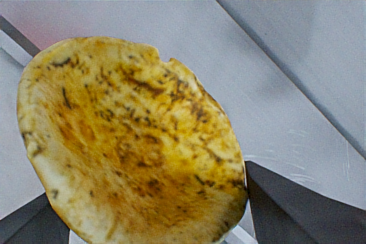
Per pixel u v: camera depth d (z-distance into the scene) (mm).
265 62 340
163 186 165
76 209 143
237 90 320
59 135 149
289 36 331
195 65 306
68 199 142
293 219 121
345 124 364
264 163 319
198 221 156
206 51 313
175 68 173
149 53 170
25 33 250
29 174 260
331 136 361
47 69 159
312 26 320
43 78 157
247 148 314
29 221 144
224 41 323
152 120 174
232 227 159
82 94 166
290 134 338
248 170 159
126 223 147
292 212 125
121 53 169
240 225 298
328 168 352
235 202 166
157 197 161
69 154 147
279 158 328
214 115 176
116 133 167
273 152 326
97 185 149
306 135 347
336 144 362
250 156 314
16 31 248
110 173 156
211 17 322
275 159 325
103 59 169
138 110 173
